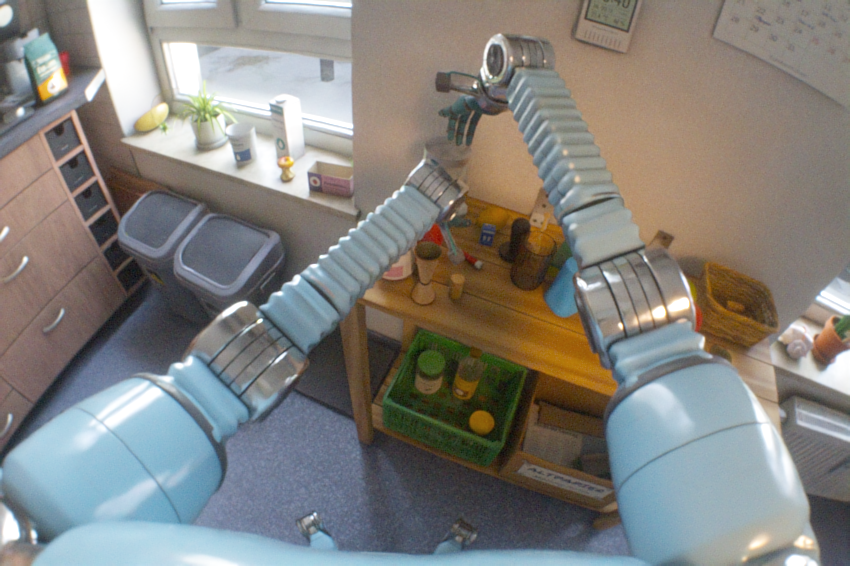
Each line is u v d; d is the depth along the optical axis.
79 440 0.179
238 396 0.311
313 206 1.158
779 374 0.926
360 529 1.110
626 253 0.347
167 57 1.304
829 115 0.501
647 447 0.222
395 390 1.217
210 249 1.171
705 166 0.688
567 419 1.232
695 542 0.163
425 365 1.248
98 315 1.335
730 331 0.690
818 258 0.678
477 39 0.706
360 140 0.974
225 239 1.181
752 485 0.165
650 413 0.236
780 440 0.188
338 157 1.309
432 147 0.773
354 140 0.981
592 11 0.576
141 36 1.211
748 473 0.171
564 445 1.187
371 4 0.724
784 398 0.972
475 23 0.686
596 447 1.186
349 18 0.962
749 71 0.536
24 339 1.007
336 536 1.086
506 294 0.750
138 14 1.148
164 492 0.202
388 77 0.830
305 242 1.341
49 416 1.151
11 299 0.931
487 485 1.241
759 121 0.582
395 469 1.256
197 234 1.203
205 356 0.307
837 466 0.873
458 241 0.836
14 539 0.112
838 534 1.011
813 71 0.468
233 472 1.176
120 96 1.246
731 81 0.564
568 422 1.226
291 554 0.134
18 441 1.042
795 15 0.427
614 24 0.576
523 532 1.138
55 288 1.108
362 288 0.443
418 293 0.708
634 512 0.209
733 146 0.636
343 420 1.354
